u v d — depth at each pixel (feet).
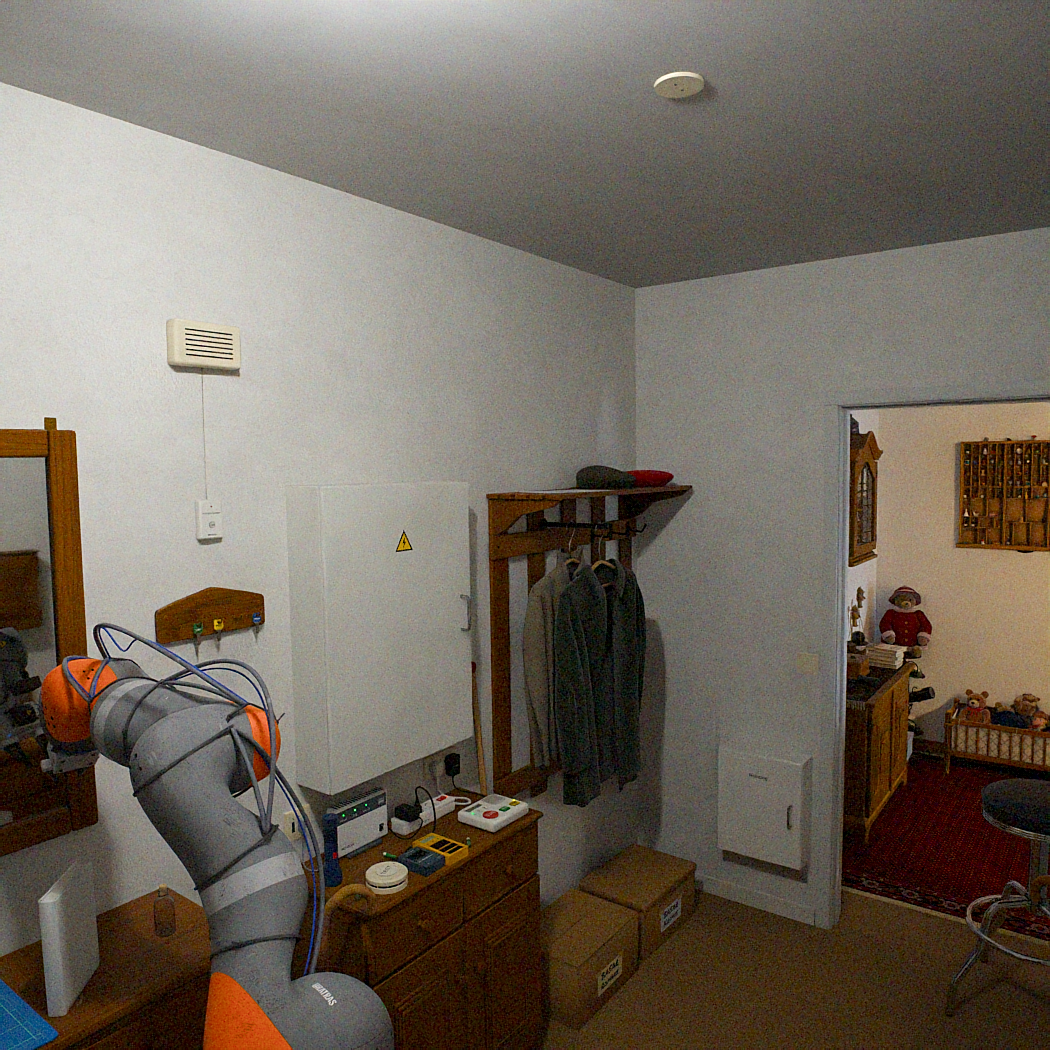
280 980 3.288
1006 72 5.013
